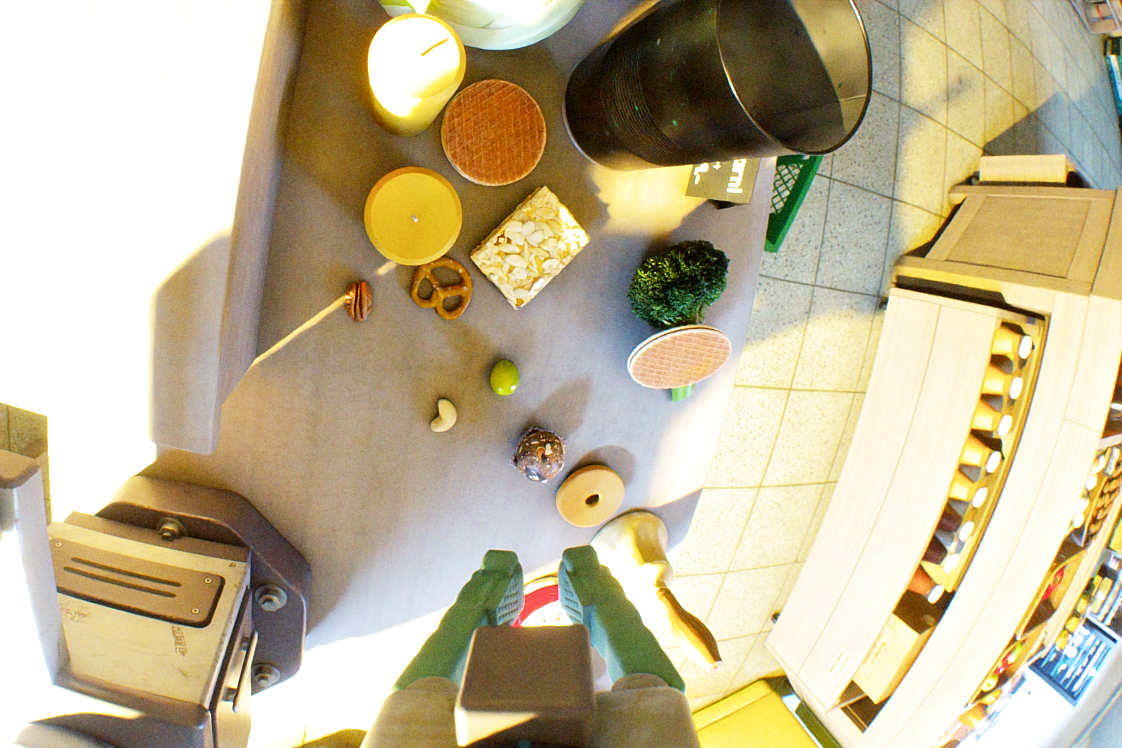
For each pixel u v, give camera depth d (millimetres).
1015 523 593
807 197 1194
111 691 194
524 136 386
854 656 870
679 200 401
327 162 387
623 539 403
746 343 1214
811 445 1252
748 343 1214
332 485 406
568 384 408
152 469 399
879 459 1057
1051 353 626
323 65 382
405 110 276
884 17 1168
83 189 245
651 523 412
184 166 246
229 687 249
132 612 258
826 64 227
